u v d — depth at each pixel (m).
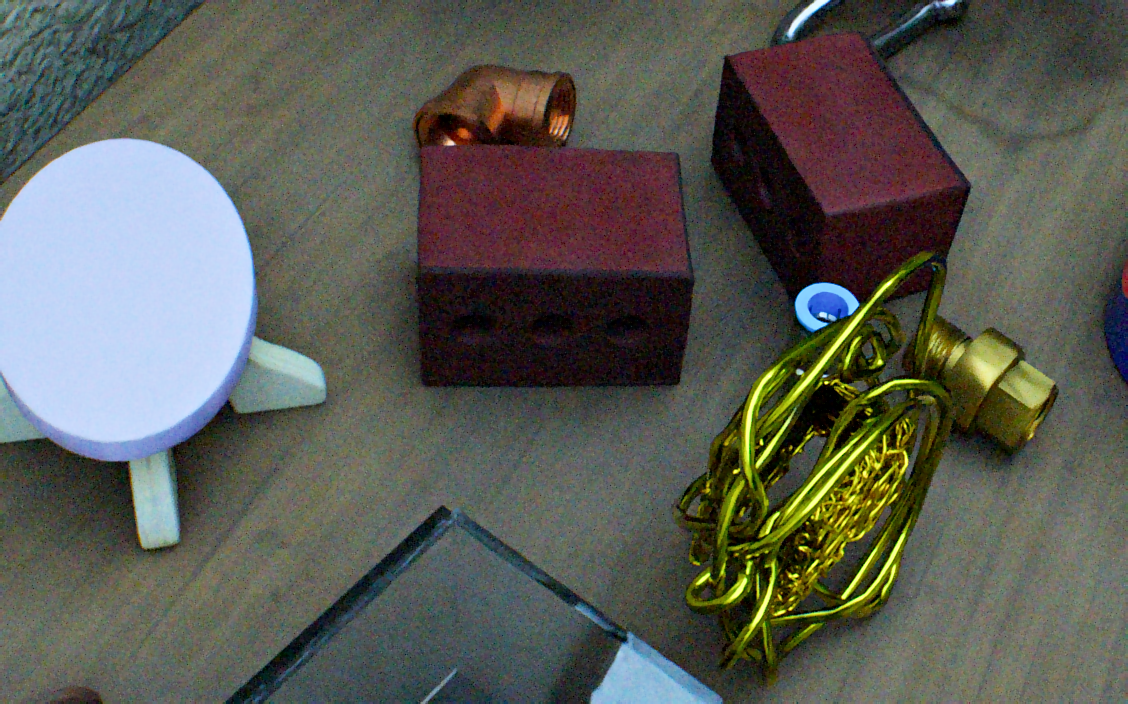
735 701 0.440
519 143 0.541
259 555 0.438
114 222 0.428
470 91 0.528
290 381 0.459
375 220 0.519
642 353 0.488
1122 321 0.537
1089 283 0.568
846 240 0.505
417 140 0.531
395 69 0.563
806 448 0.498
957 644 0.465
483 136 0.524
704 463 0.486
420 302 0.454
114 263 0.420
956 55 0.631
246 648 0.420
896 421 0.398
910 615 0.468
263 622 0.426
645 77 0.587
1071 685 0.464
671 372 0.498
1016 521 0.497
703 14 0.615
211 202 0.439
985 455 0.510
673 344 0.487
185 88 0.538
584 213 0.471
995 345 0.500
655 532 0.468
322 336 0.487
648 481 0.478
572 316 0.470
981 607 0.475
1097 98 0.632
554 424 0.484
